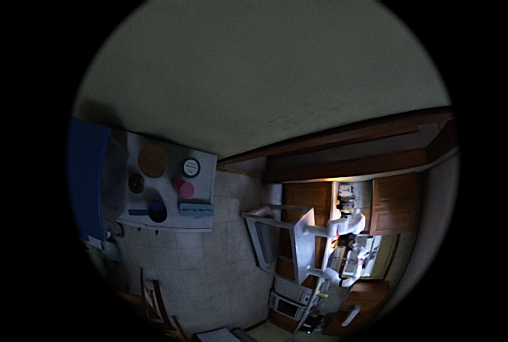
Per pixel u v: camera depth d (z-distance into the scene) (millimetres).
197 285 849
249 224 1403
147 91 149
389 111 157
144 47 62
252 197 1669
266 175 1764
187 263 893
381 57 67
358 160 949
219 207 1326
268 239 1424
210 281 981
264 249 1396
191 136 379
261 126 309
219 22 69
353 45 74
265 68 142
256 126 310
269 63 133
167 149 420
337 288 1164
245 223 1526
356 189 1634
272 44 103
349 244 1108
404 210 772
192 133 356
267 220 1168
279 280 1534
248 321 997
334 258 1456
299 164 1539
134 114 208
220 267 1139
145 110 206
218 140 411
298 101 206
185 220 428
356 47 75
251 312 1140
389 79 92
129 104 164
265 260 1429
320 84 157
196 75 146
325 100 190
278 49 110
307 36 85
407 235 691
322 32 74
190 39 83
